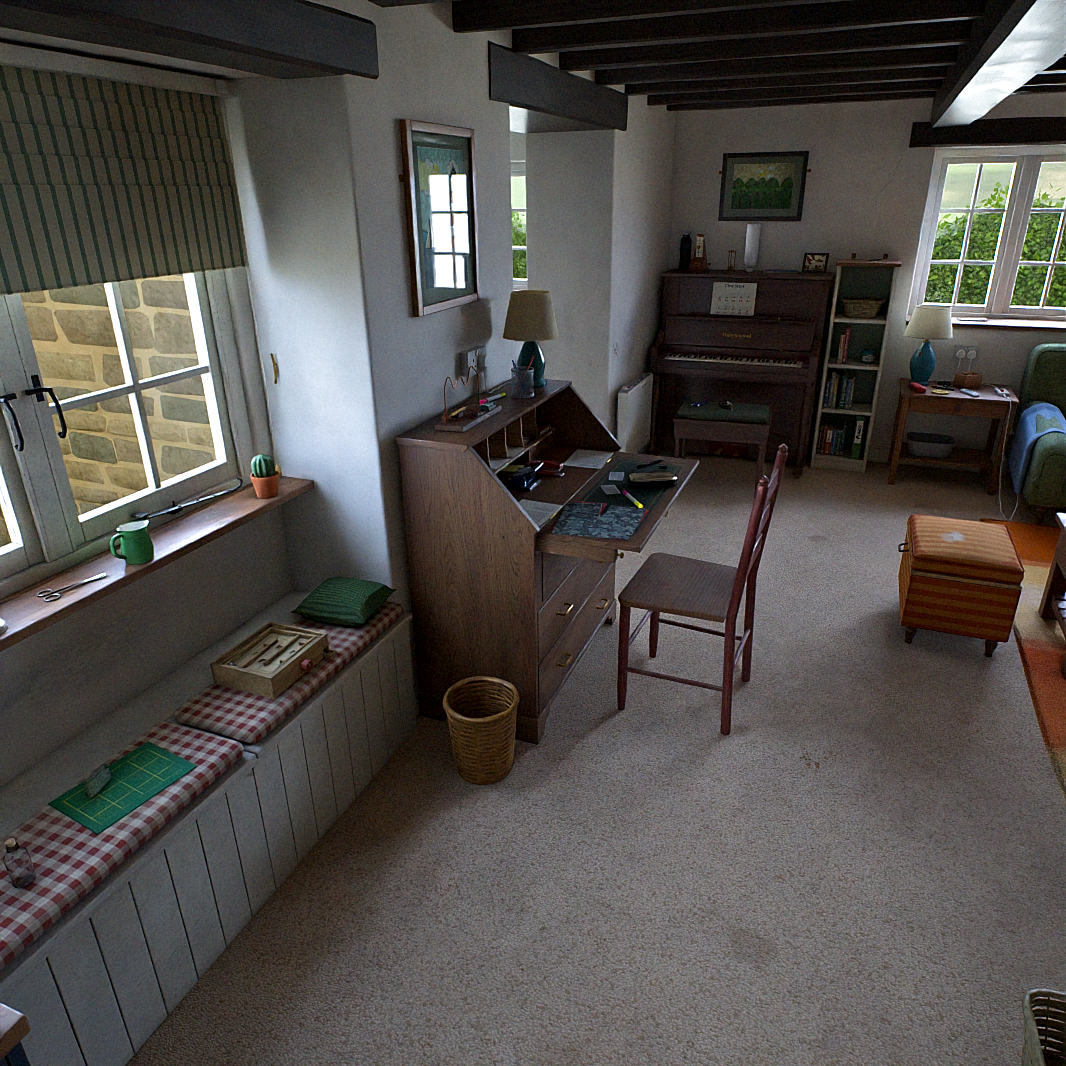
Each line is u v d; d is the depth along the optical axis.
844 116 4.682
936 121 4.236
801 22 2.439
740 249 5.170
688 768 2.518
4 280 1.589
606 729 2.705
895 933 1.950
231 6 1.589
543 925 1.982
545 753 2.592
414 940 1.946
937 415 5.105
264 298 2.293
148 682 2.161
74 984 1.517
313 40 1.823
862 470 5.132
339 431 2.373
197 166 2.001
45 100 1.628
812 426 5.424
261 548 2.516
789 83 3.719
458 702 2.511
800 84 3.707
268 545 2.545
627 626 2.661
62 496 1.863
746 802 2.375
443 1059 1.677
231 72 1.969
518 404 2.735
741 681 2.962
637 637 3.264
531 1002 1.794
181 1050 1.701
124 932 1.616
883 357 4.833
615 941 1.938
